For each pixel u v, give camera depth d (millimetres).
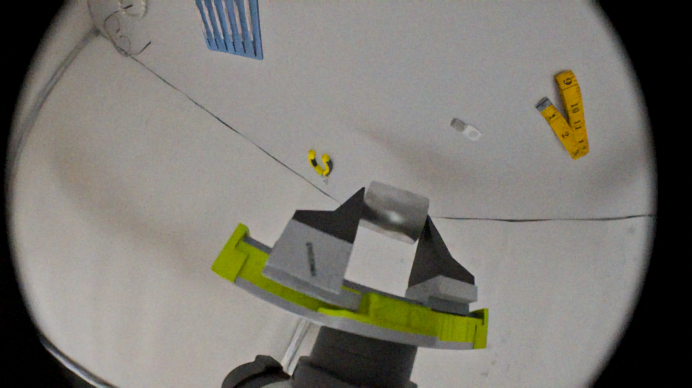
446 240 383
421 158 267
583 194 114
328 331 76
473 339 79
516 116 126
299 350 490
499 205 264
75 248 157
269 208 503
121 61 224
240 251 91
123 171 269
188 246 364
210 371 329
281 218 519
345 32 142
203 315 365
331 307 85
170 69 270
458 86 142
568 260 141
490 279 263
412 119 210
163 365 244
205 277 385
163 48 209
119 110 249
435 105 176
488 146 181
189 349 314
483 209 301
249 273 86
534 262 204
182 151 367
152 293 291
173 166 353
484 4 63
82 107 165
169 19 145
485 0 59
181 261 349
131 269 265
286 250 88
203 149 404
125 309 227
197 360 319
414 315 68
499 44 83
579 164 97
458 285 93
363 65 171
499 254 274
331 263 89
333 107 249
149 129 308
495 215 296
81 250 171
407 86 172
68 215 150
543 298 154
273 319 485
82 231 182
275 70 219
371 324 65
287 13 136
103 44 155
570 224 161
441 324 86
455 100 157
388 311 68
